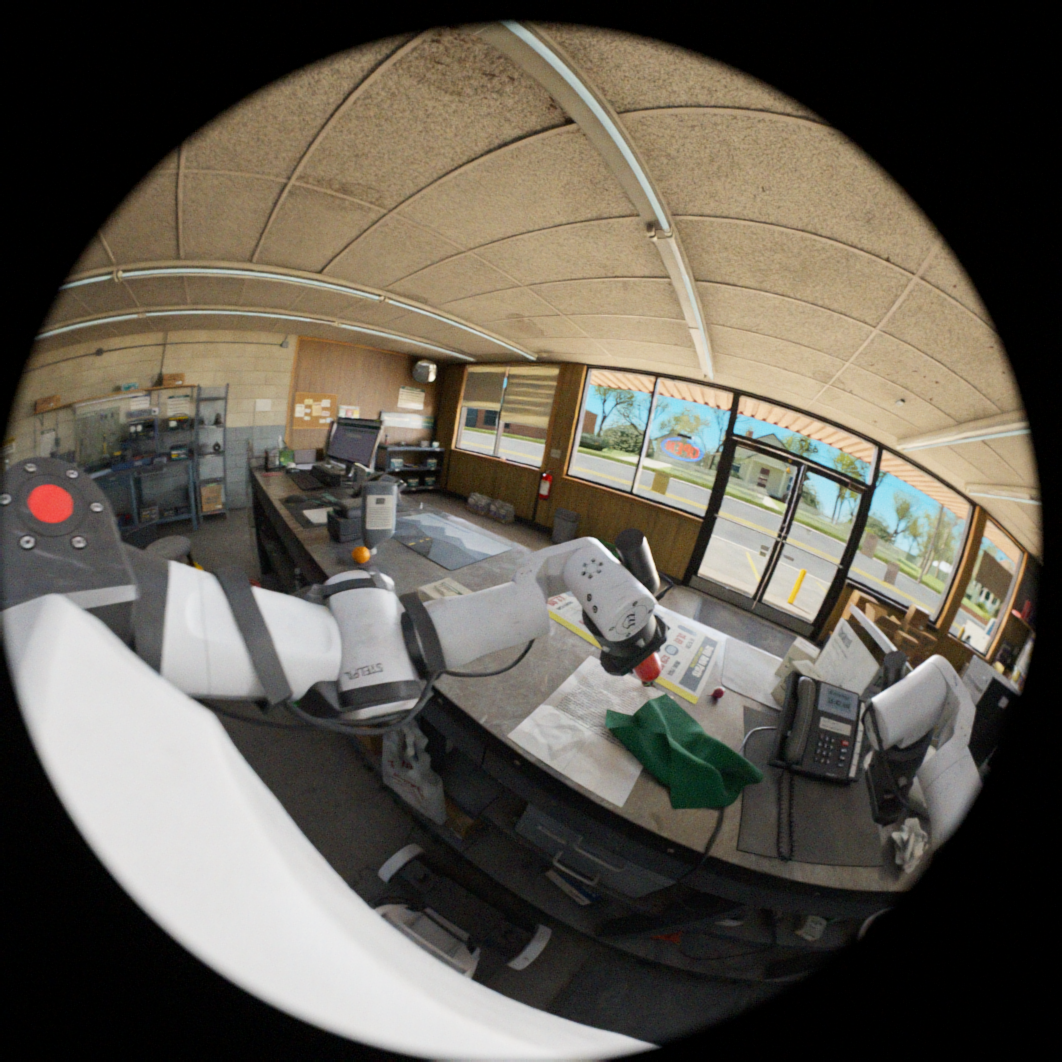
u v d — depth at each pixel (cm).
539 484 484.6
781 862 17.6
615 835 32.9
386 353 452.2
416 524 125.8
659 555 389.1
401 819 89.2
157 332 146.6
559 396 432.9
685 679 60.7
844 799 22.8
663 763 38.2
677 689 57.7
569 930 51.1
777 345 148.9
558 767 38.8
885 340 62.7
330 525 98.4
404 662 24.9
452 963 13.0
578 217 95.0
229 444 306.8
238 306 172.2
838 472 230.1
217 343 230.5
